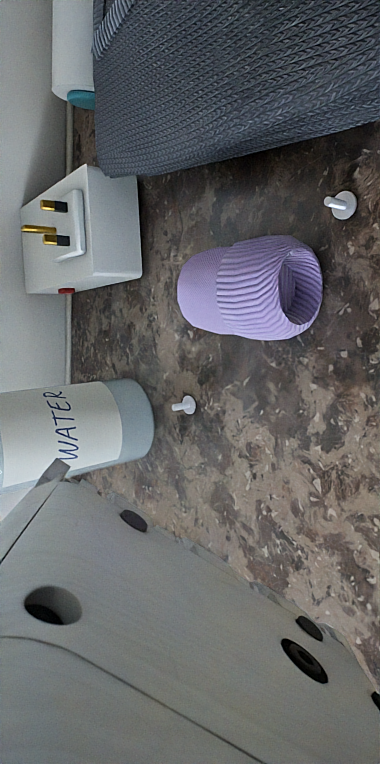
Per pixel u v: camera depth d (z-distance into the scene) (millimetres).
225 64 196
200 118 211
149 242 325
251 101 186
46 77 383
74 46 296
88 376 416
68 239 305
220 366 279
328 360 220
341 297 212
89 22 293
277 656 66
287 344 238
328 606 232
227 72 195
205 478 300
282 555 254
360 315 205
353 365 210
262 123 190
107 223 305
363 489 212
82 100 318
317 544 235
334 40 158
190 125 218
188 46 214
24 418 279
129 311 353
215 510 295
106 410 313
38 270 369
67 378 442
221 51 198
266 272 193
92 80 301
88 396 313
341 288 211
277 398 247
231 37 193
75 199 297
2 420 271
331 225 212
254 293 196
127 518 82
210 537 301
